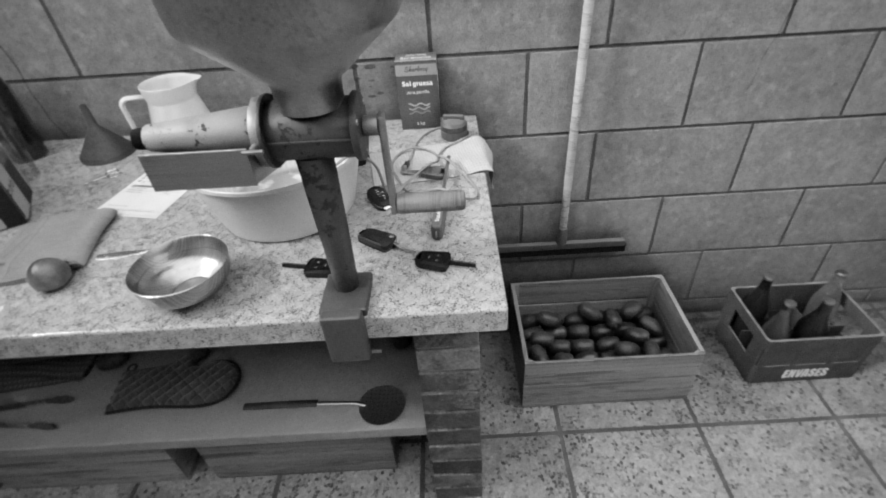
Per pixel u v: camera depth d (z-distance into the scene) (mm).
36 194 1027
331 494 1291
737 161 1351
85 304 749
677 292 1668
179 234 885
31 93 1171
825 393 1452
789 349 1392
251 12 385
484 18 1098
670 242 1528
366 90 1193
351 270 698
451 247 815
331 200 616
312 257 813
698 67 1186
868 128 1300
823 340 1368
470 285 739
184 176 548
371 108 1222
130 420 1116
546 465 1323
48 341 710
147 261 748
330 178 599
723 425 1391
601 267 1584
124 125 1231
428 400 986
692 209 1449
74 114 1209
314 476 1331
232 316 713
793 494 1233
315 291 746
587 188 1396
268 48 408
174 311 727
